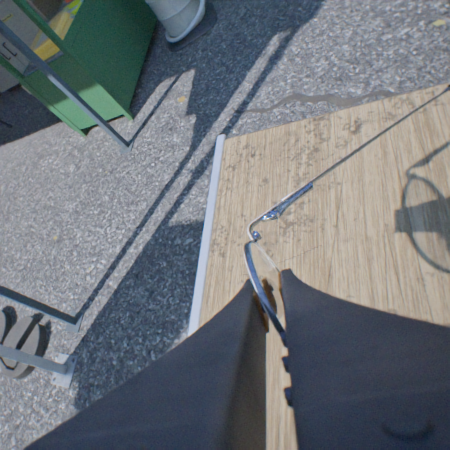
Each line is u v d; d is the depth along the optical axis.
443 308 0.167
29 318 1.674
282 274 0.125
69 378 1.400
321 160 0.244
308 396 0.050
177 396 0.062
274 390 0.190
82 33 1.903
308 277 0.209
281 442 0.176
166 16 2.129
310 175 0.243
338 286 0.198
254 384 0.075
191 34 2.181
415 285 0.177
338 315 0.074
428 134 0.211
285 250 0.226
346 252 0.204
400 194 0.203
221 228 0.263
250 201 0.260
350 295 0.192
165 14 2.120
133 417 0.060
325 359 0.058
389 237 0.195
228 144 0.303
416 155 0.209
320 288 0.202
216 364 0.070
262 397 0.077
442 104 0.216
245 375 0.071
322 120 0.260
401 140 0.219
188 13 2.113
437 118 0.213
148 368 0.079
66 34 1.818
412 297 0.176
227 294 0.234
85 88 1.998
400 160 0.213
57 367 1.400
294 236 0.227
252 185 0.267
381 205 0.206
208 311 0.235
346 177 0.227
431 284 0.174
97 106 2.100
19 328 1.679
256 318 0.104
